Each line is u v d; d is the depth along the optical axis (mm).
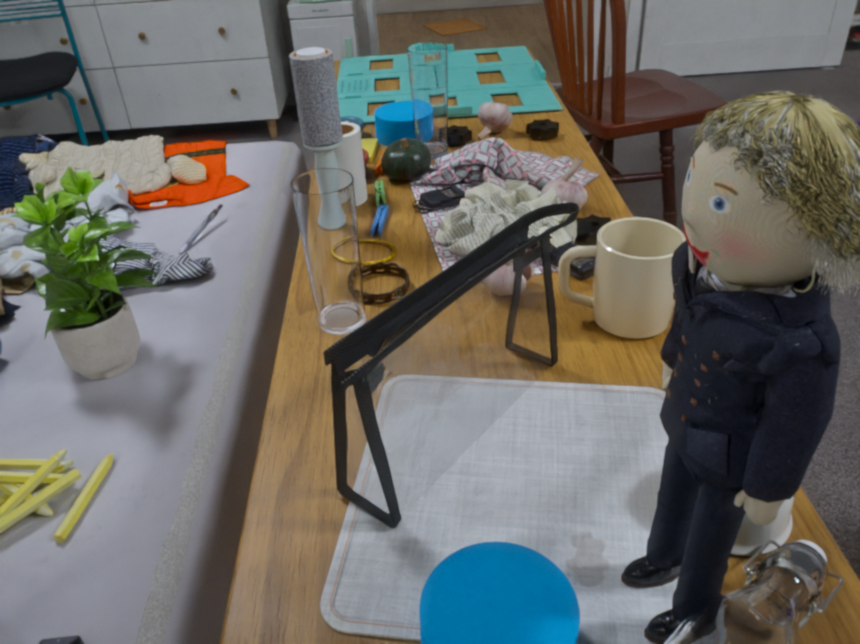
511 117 1156
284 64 3397
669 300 691
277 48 3233
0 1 2637
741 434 348
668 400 388
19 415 913
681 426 374
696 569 412
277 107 3135
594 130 2067
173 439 862
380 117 1148
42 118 3107
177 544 743
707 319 333
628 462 580
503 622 425
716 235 300
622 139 3058
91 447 859
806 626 462
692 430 361
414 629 471
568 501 551
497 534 529
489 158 1002
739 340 310
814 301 300
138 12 2884
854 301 2016
